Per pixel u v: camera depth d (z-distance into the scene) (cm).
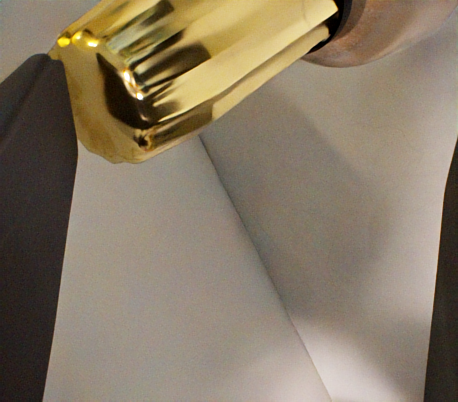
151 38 6.8
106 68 6.7
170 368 16.3
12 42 14.2
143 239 16.1
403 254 15.7
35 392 6.7
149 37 6.8
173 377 16.4
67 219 7.0
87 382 14.7
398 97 13.6
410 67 13.1
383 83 13.6
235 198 18.2
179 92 7.0
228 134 17.0
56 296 6.9
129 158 7.3
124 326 15.5
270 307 18.7
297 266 18.2
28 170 5.9
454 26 12.1
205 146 17.8
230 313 17.8
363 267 16.7
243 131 16.7
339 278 17.4
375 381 18.8
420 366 17.4
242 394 17.9
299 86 14.9
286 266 18.4
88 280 15.0
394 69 13.3
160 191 16.6
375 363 18.4
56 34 15.0
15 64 14.2
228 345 17.7
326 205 16.4
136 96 6.7
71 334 14.6
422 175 14.2
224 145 17.3
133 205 16.0
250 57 7.7
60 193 6.7
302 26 8.4
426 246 15.2
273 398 18.7
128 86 6.7
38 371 6.7
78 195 15.0
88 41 6.7
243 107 16.2
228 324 17.8
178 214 16.9
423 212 14.7
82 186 15.1
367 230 16.0
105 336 15.2
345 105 14.5
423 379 17.6
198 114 7.4
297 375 19.3
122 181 15.9
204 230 17.4
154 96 6.7
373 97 13.9
